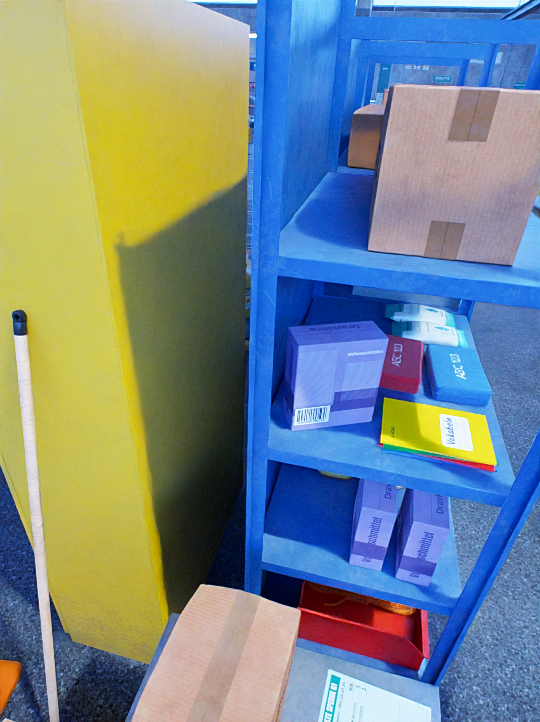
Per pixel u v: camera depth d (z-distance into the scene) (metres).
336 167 1.275
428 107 0.578
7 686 1.538
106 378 0.948
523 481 0.755
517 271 0.643
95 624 1.570
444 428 0.908
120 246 0.840
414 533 0.944
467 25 1.051
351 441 0.888
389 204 0.648
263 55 0.516
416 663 1.183
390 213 0.654
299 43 0.707
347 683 0.936
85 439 1.067
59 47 0.637
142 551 1.258
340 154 1.637
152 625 1.472
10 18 0.633
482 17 15.043
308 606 1.330
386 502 0.965
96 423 1.028
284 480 1.271
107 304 0.848
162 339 1.090
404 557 0.989
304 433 0.902
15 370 1.002
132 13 0.759
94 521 1.238
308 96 0.852
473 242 0.652
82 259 0.810
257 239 0.630
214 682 0.738
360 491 1.051
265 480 0.903
